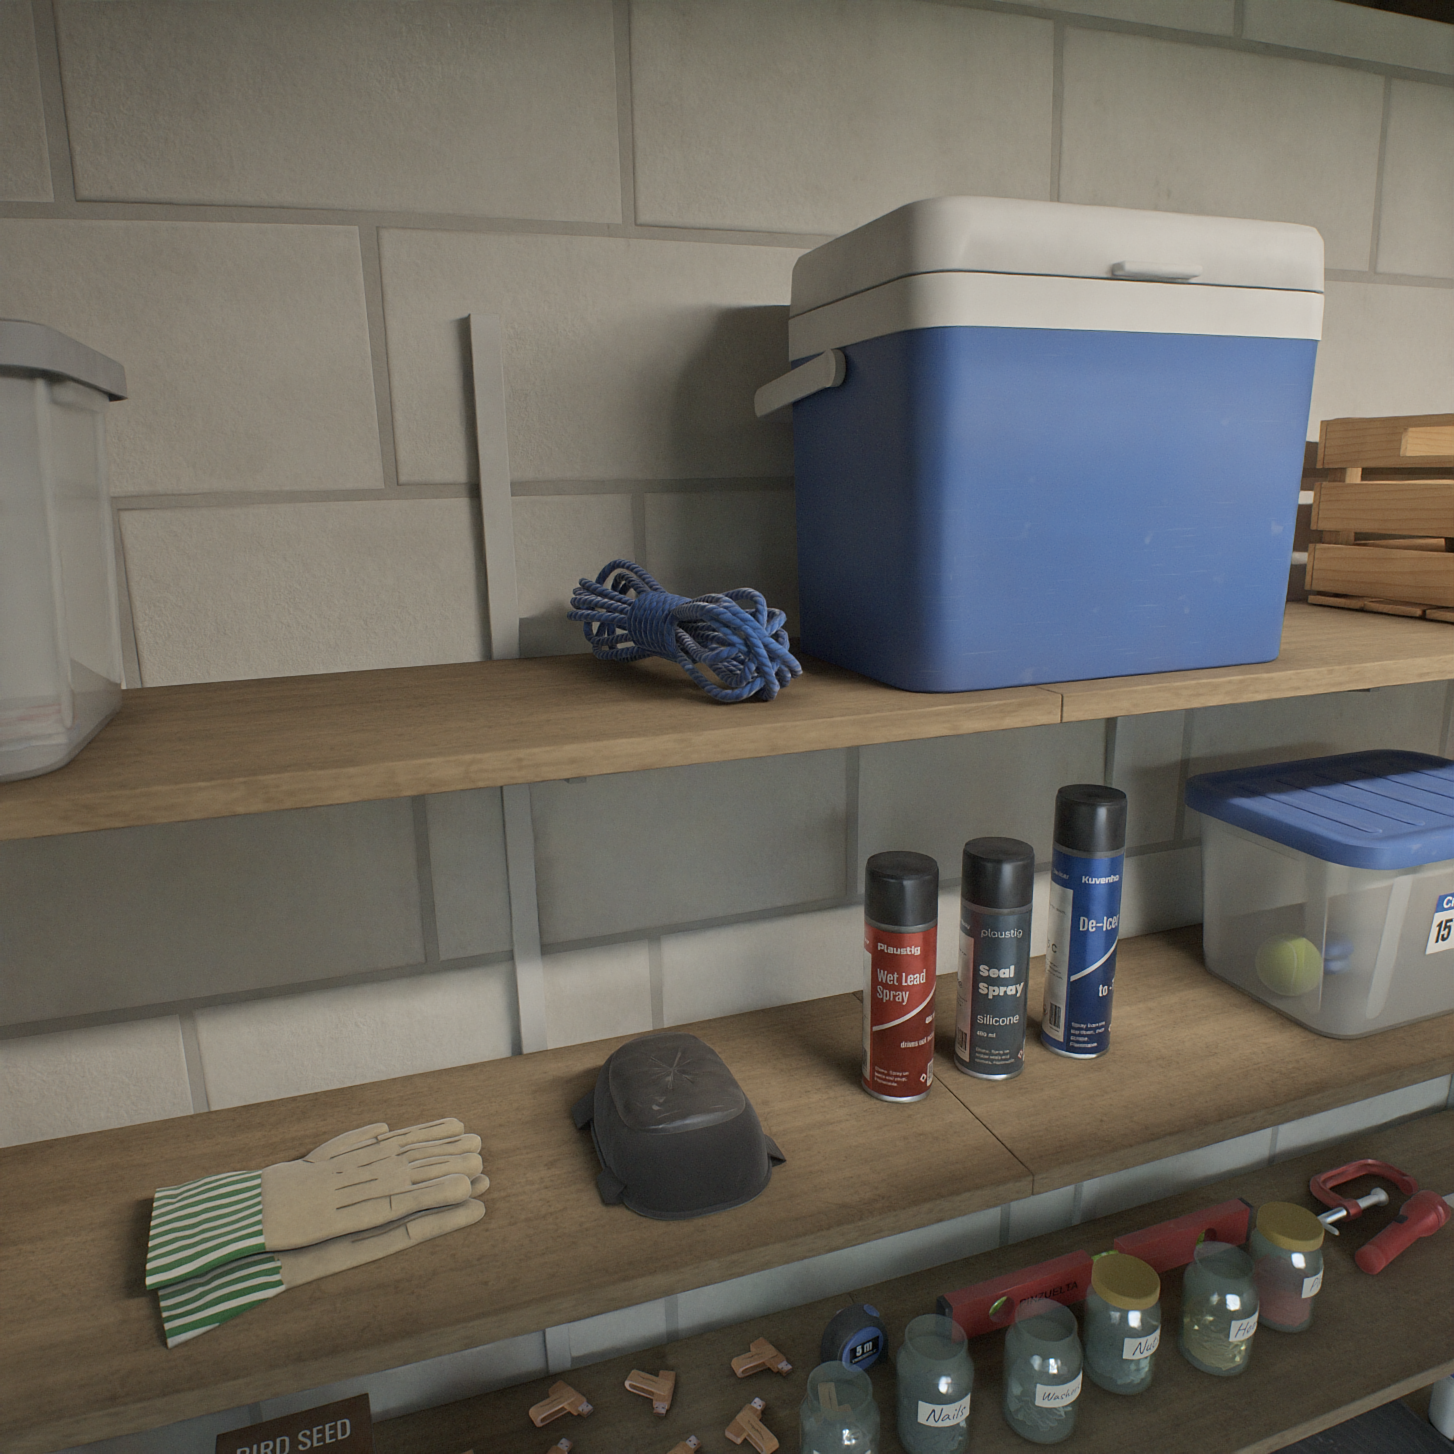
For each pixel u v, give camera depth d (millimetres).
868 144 992
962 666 767
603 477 980
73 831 569
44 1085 934
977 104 1018
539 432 953
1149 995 1142
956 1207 836
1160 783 1277
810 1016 1118
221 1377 671
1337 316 1215
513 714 738
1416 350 1264
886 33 975
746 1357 1155
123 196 810
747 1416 1080
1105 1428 1066
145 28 791
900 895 912
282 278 859
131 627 880
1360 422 1120
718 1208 819
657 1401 1104
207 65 809
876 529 793
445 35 859
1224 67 1097
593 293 942
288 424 884
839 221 999
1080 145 1063
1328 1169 1454
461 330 913
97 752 658
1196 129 1102
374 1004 1017
